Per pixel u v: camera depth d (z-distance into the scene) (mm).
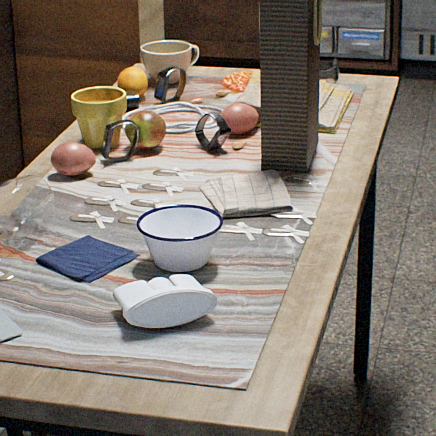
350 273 3325
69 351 1464
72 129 2252
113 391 1380
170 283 1538
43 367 1433
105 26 3658
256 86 2369
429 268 3342
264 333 1497
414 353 2903
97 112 2087
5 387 1391
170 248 1628
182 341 1482
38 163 2086
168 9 5011
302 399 1395
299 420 2642
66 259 1701
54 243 1764
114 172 2029
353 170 2022
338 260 1695
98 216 1837
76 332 1509
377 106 2343
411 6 4865
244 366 1423
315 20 1936
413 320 3061
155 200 1899
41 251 1738
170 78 2469
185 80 2378
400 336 2984
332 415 2657
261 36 1919
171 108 2341
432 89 4909
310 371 1445
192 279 1571
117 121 2060
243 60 5037
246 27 4961
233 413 1332
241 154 2097
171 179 1993
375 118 2275
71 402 1359
